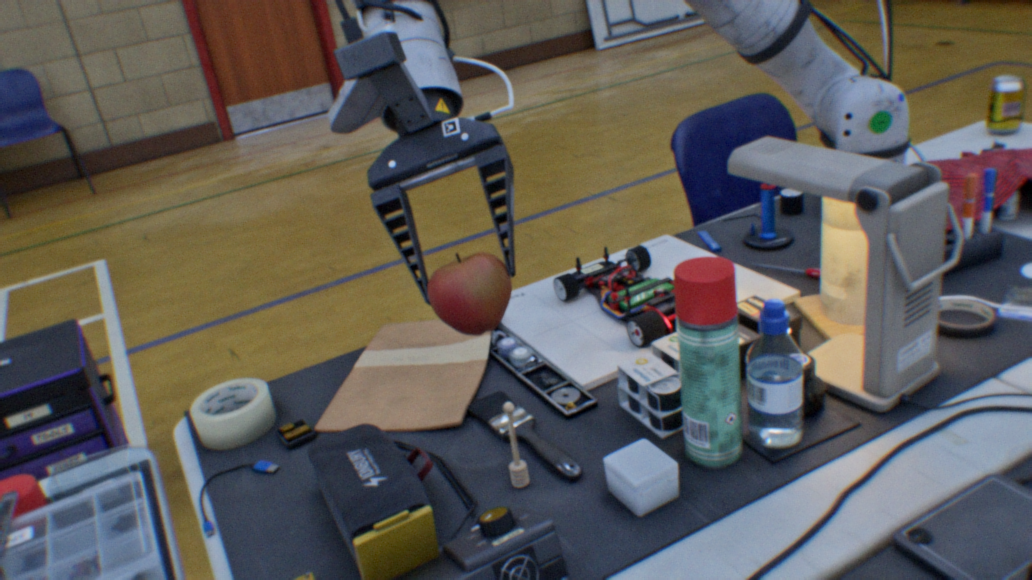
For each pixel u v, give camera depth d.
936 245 0.949
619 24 7.236
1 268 4.293
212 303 3.487
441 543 0.904
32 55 5.438
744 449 0.972
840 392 1.026
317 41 6.337
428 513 0.744
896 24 6.396
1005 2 6.540
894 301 0.932
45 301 3.786
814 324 1.186
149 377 2.973
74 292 3.834
